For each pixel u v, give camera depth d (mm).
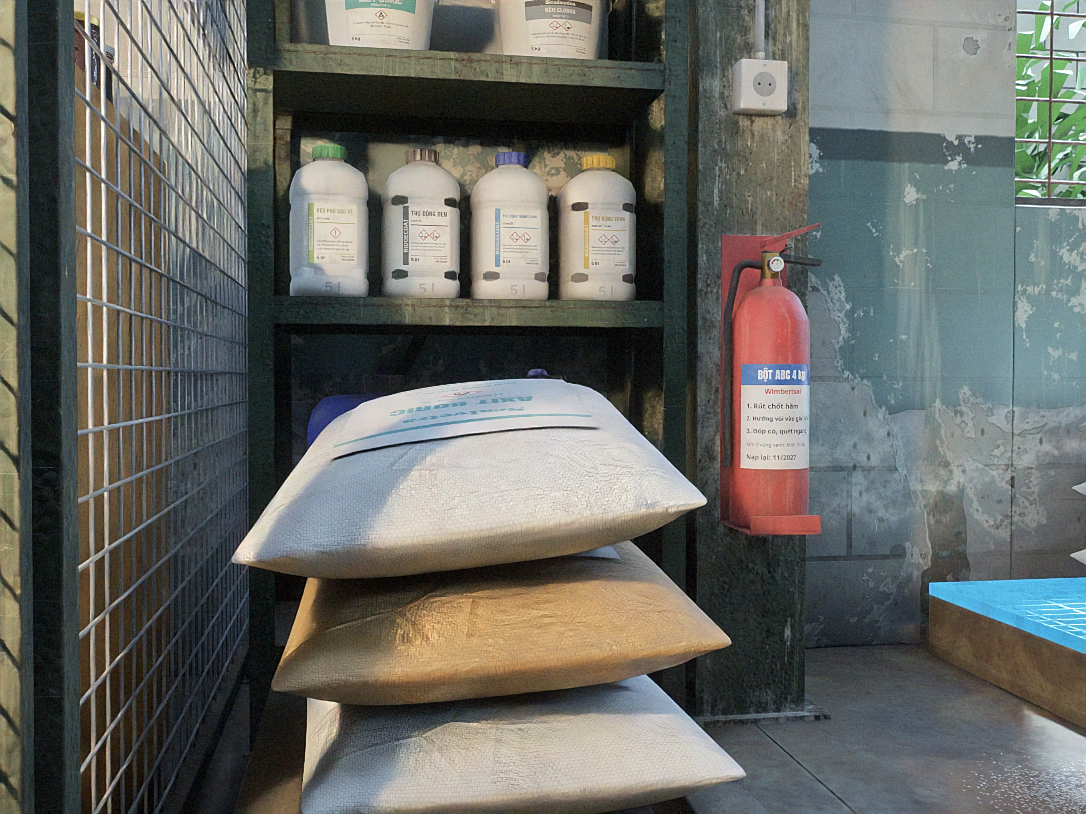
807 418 1739
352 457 1036
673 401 1791
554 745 1031
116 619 1167
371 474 992
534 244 1833
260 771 1228
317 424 1779
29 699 652
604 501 955
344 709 1099
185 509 1274
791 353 1710
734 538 1847
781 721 1848
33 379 667
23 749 641
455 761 1002
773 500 1711
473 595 1025
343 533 940
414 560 969
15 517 635
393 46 1804
